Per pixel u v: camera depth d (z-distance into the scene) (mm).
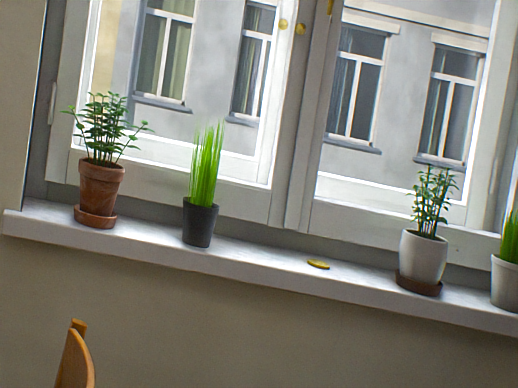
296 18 2092
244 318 2018
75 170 2070
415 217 2044
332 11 2096
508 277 2057
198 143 2011
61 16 2074
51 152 2060
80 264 1969
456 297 2084
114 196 1962
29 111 1927
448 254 2180
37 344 1976
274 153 2123
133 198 2131
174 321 2003
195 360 2016
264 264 1969
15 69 1916
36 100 2087
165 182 2094
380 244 2161
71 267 1968
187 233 1986
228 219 2159
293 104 2107
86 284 1975
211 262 1952
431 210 2040
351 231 2150
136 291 1988
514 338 2086
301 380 2045
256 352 2028
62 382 1741
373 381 2062
